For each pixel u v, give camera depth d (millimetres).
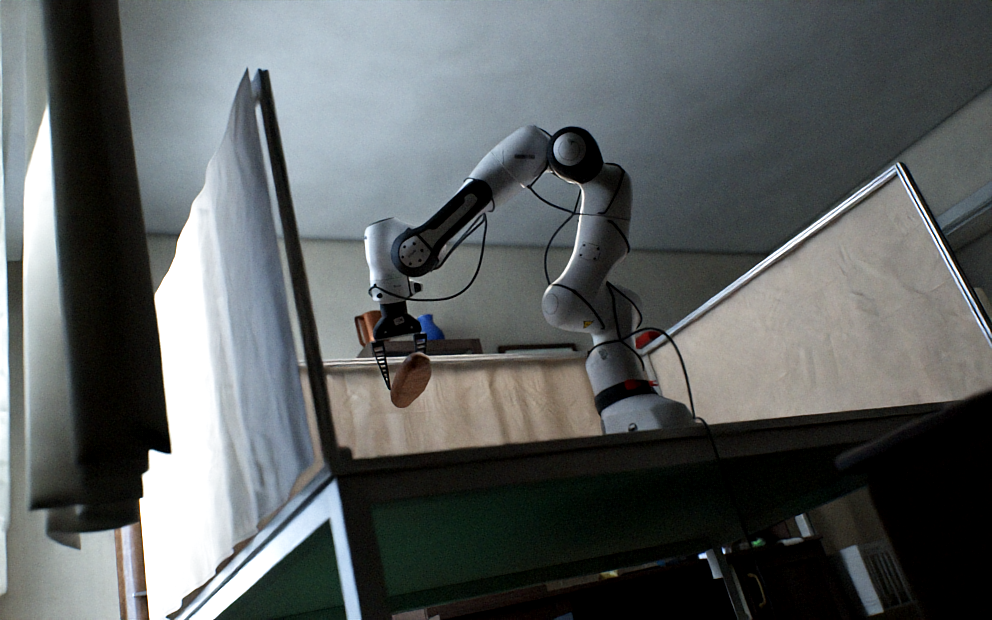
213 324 1721
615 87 3678
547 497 1778
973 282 6499
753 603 3741
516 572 2679
